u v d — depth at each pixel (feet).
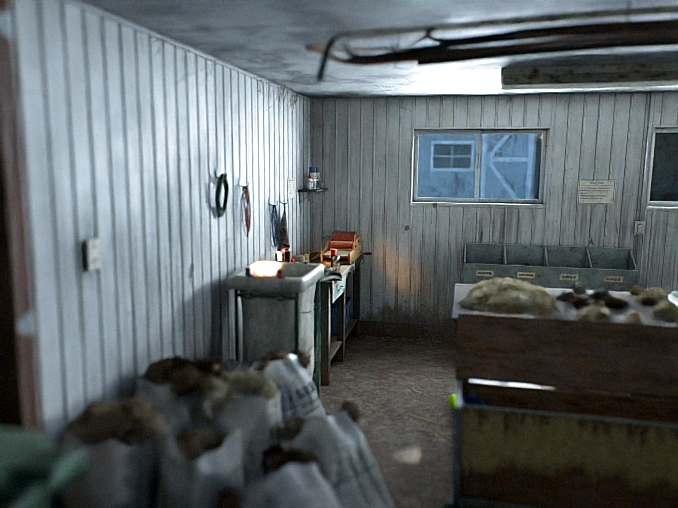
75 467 4.020
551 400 9.194
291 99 16.193
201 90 10.737
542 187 17.523
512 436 8.421
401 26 7.750
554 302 11.867
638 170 16.511
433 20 8.220
